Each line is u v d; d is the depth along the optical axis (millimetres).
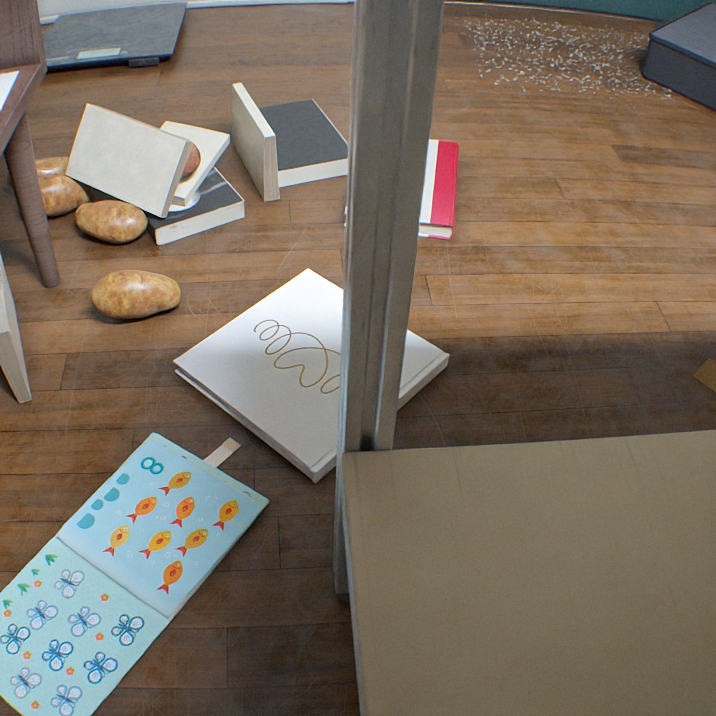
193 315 906
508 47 1498
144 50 1375
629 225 1072
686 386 857
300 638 639
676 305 955
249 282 950
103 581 660
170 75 1351
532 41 1533
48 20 1563
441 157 1122
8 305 802
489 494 476
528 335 904
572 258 1010
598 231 1057
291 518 722
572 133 1252
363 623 414
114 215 968
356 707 597
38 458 754
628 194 1130
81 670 599
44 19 1560
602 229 1061
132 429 786
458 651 403
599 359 881
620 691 385
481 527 459
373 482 480
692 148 1256
